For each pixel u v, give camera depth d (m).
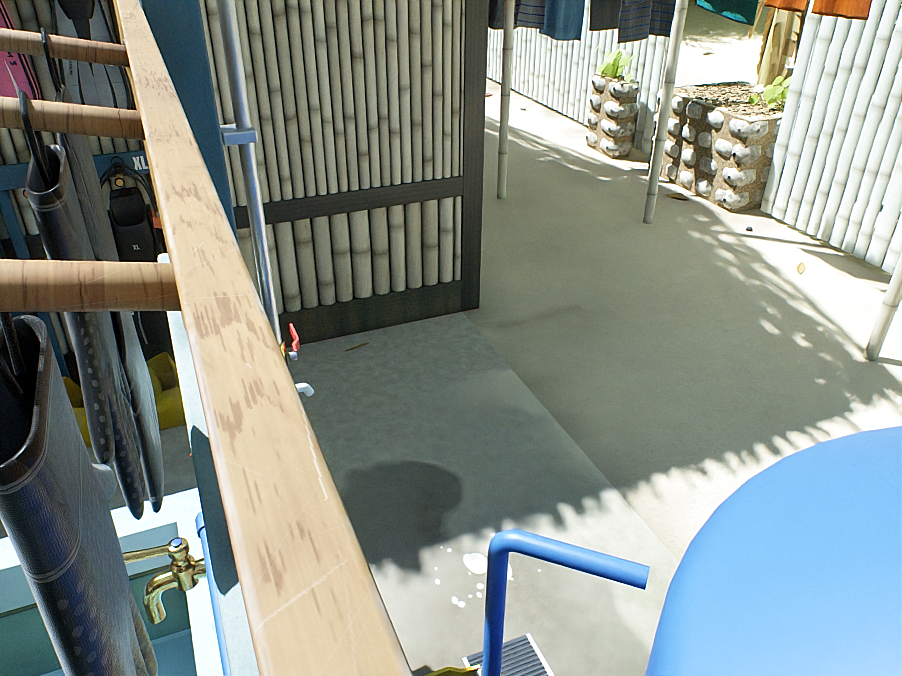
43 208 0.370
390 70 2.760
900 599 0.478
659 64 5.069
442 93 2.889
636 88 5.154
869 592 0.495
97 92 2.299
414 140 2.939
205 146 0.651
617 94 5.152
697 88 4.866
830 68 3.828
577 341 3.232
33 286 0.217
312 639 0.094
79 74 2.256
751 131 4.239
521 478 2.481
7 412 0.244
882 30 3.525
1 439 0.230
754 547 0.591
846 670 0.460
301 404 0.137
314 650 0.092
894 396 2.894
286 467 0.121
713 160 4.562
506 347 3.187
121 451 0.450
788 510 0.616
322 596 0.099
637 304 3.520
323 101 2.719
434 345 3.196
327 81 2.689
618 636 1.961
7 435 0.238
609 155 5.414
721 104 4.543
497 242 4.124
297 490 0.117
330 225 3.004
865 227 3.827
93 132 0.388
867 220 3.808
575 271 3.818
